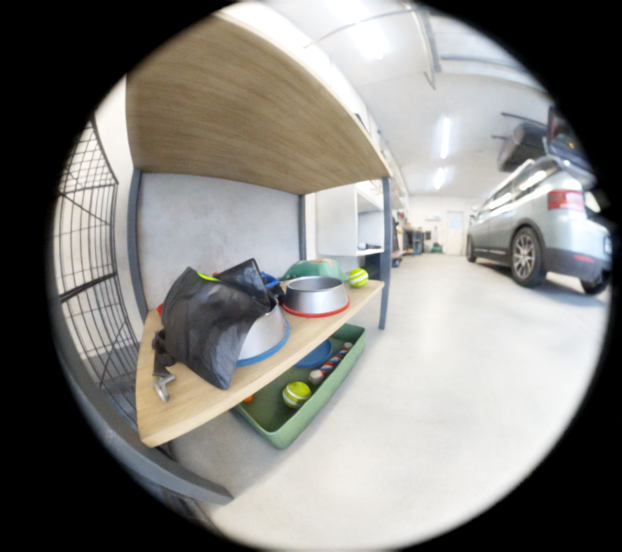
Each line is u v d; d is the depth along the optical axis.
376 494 0.079
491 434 0.099
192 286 0.176
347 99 1.097
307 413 0.227
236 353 0.143
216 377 0.121
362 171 0.486
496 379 0.229
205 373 0.123
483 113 0.858
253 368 0.163
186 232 0.371
